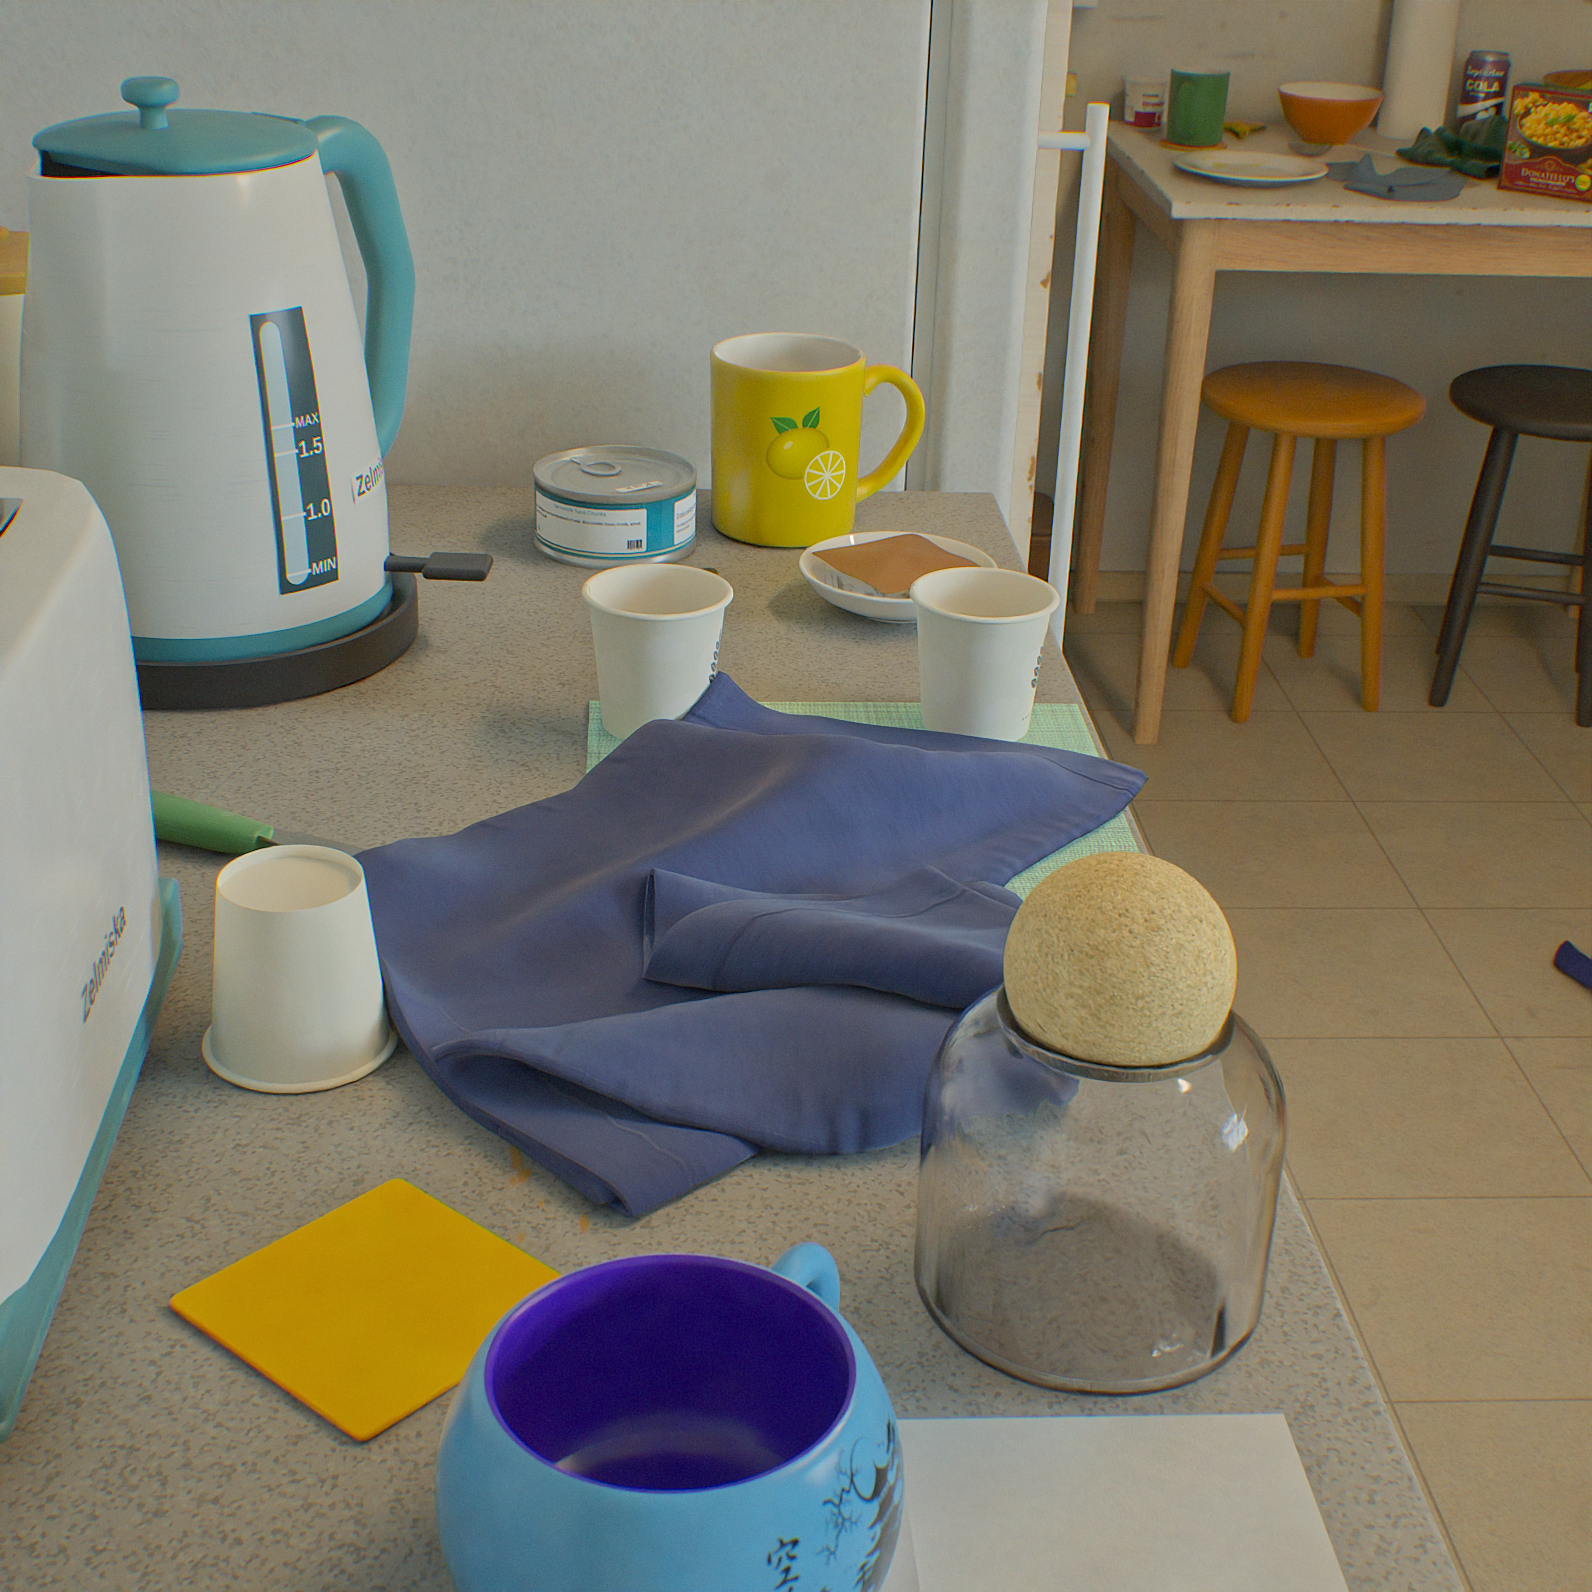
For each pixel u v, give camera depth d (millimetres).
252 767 976
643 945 837
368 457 1058
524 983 812
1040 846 918
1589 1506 1925
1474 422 3702
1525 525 3783
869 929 779
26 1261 609
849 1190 718
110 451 993
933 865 900
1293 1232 706
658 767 948
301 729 1012
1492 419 3234
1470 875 2948
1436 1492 1934
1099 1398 635
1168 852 2978
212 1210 698
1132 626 3688
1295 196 2978
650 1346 600
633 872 857
